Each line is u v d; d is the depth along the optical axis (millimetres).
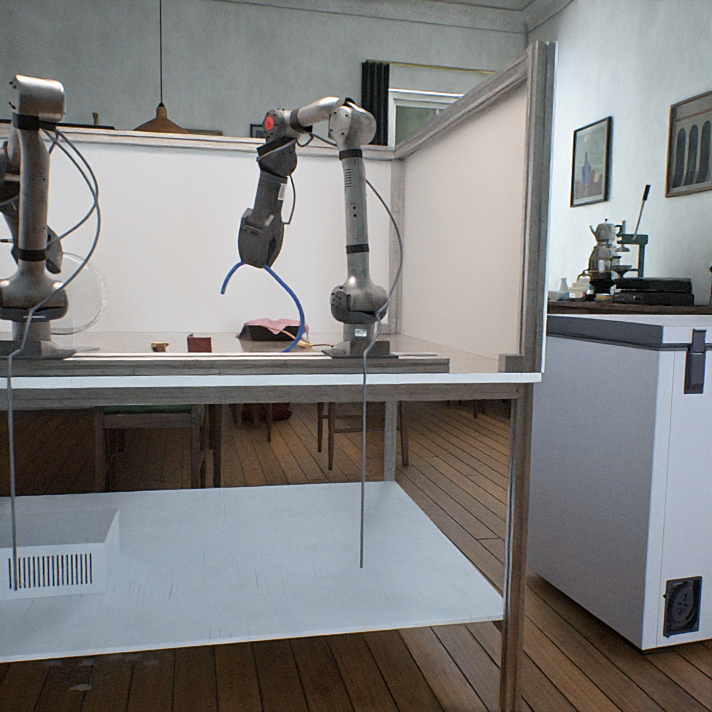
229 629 1450
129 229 2341
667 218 4013
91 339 2059
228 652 1798
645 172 4204
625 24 4387
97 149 2296
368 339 1406
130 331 2375
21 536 1626
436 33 5484
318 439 3940
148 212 2348
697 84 3769
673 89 3956
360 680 1682
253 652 1806
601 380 1915
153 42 5018
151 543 1917
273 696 1610
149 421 2668
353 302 1368
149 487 3222
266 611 1532
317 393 1375
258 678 1688
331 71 5327
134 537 1960
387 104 5319
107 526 1702
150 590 1626
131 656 1769
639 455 1773
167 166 2345
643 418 1757
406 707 1577
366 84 5268
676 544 1773
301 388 1360
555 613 2045
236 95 5186
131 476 3399
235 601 1578
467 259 1865
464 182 1885
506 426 4776
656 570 1762
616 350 1853
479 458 3873
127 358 1299
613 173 4521
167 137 2299
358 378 1370
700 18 3744
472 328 1831
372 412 5212
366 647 1835
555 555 2138
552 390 2142
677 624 1821
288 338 2109
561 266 5162
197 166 2365
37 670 1700
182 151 2350
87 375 1283
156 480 3337
